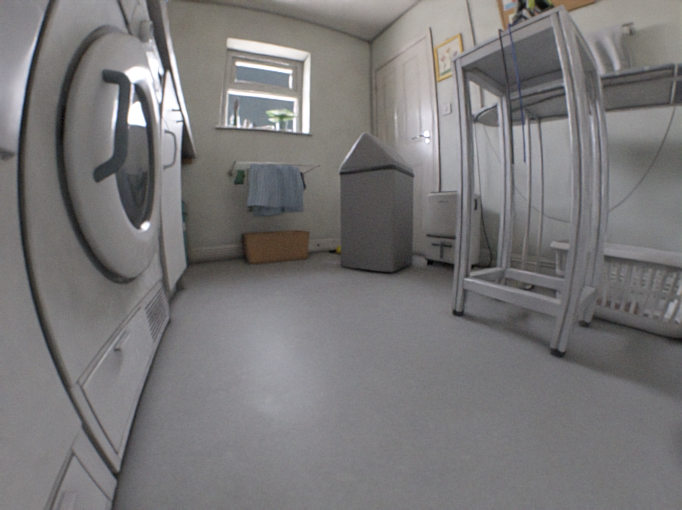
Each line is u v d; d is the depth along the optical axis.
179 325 0.692
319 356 0.566
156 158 0.495
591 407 0.300
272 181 1.703
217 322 0.736
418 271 1.469
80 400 0.168
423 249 2.057
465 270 0.745
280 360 0.543
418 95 1.843
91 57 0.161
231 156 1.832
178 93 0.729
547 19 0.347
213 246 1.884
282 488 0.235
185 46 1.412
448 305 0.886
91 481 0.129
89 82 0.166
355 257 1.506
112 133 0.232
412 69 1.829
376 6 1.655
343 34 2.067
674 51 0.374
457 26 1.334
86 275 0.231
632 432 0.216
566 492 0.177
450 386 0.437
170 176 0.776
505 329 0.658
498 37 0.476
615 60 0.583
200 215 1.794
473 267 1.516
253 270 1.532
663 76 0.327
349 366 0.525
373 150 1.318
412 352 0.576
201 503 0.195
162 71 0.528
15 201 0.106
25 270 0.120
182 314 0.782
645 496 0.119
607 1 0.515
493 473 0.237
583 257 0.418
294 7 1.635
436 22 1.474
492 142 1.369
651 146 0.615
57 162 0.170
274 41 1.766
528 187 0.887
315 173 2.230
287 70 2.083
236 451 0.285
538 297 0.529
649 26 0.415
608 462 0.190
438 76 1.597
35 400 0.102
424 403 0.396
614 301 0.578
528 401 0.359
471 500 0.206
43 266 0.146
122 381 0.283
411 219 1.568
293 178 1.797
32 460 0.074
